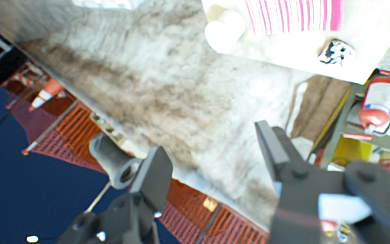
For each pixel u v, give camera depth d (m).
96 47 2.297
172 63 1.487
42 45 3.475
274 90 1.165
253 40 0.553
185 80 1.386
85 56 2.432
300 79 1.198
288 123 1.727
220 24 0.474
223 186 1.772
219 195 1.694
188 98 1.294
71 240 0.063
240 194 2.644
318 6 0.359
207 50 1.305
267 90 1.135
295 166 0.058
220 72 1.231
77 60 2.484
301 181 0.054
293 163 0.061
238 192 2.526
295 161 0.062
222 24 0.473
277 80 1.103
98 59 2.160
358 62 0.413
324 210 0.056
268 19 0.453
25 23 3.656
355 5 0.327
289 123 1.734
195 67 1.360
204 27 1.318
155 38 1.607
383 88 0.843
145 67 1.645
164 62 1.534
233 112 1.130
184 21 1.415
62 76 2.392
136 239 0.058
